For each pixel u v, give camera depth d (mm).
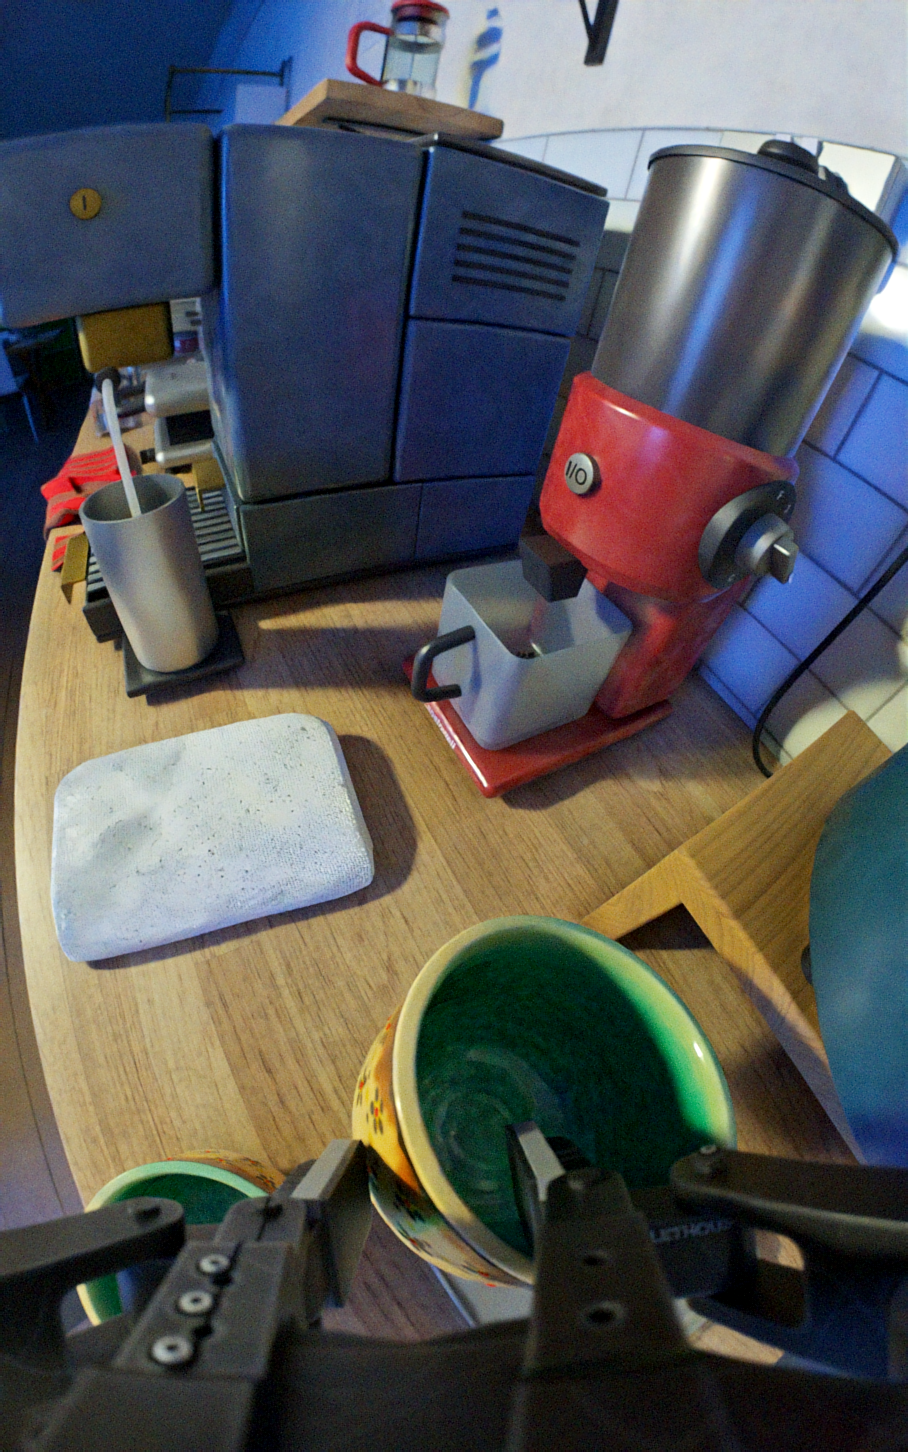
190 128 127
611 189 306
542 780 352
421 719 369
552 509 260
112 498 265
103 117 1768
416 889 286
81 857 228
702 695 444
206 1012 217
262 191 174
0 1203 486
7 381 2204
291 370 275
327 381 293
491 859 306
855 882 138
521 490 466
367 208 207
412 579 482
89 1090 174
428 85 303
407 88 301
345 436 335
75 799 249
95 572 355
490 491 449
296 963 245
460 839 312
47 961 209
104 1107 171
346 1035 225
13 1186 522
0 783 1105
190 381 511
